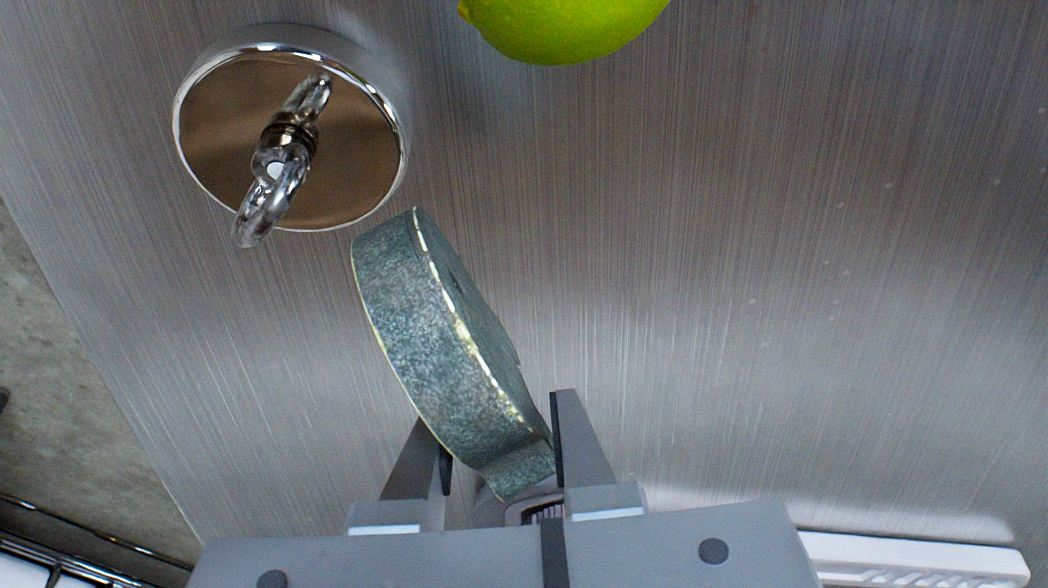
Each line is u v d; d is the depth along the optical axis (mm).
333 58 277
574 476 188
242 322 367
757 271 357
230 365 384
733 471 444
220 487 445
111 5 282
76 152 315
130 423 412
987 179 335
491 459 216
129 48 291
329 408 402
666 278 357
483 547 153
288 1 283
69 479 1973
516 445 217
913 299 373
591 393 399
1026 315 385
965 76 307
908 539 505
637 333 375
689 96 307
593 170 324
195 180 300
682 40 295
